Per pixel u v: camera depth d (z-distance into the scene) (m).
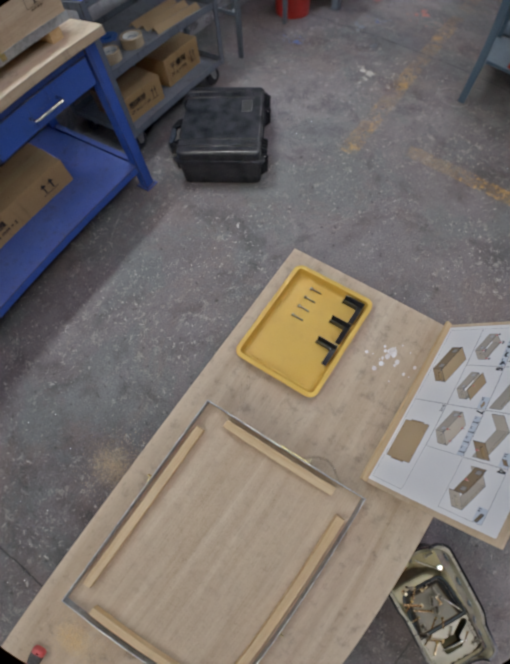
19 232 1.505
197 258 1.617
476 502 0.537
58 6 0.912
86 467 1.322
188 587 0.664
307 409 0.835
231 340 0.897
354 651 1.089
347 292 0.904
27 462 1.328
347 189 1.731
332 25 2.235
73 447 1.347
